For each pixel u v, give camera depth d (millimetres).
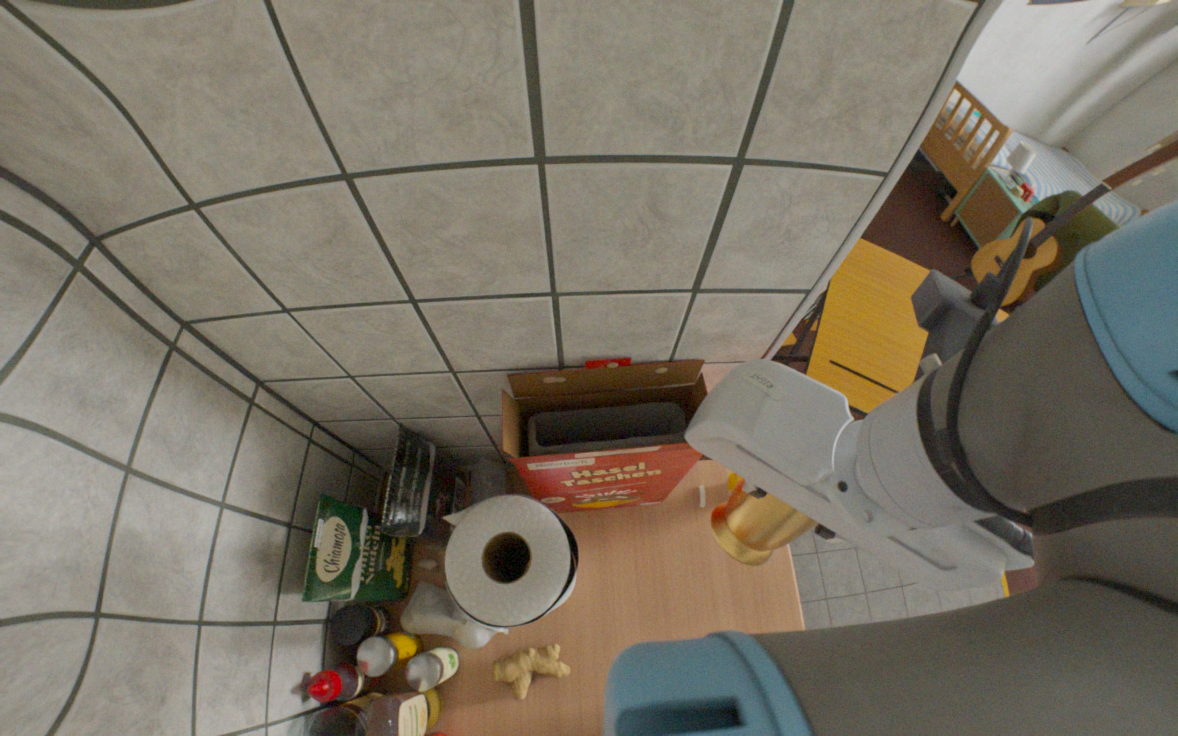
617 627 516
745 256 248
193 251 210
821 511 228
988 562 165
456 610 495
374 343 315
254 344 304
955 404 115
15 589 136
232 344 301
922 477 135
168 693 209
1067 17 1654
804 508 239
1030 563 158
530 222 219
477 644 493
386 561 476
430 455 474
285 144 163
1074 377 72
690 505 589
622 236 231
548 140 177
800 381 207
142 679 191
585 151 182
